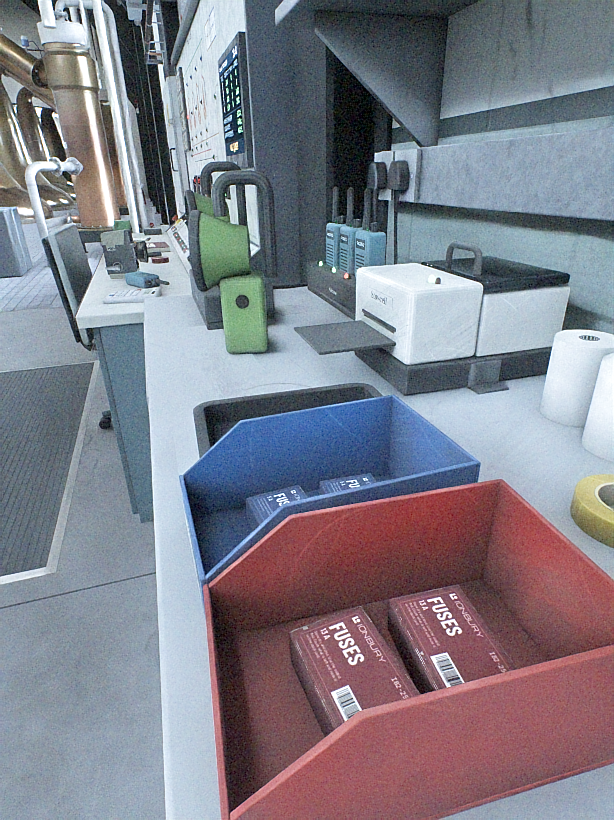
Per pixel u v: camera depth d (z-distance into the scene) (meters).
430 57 0.846
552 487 0.390
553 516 0.357
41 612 1.370
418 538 0.270
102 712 1.113
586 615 0.217
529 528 0.248
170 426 0.498
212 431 0.475
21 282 5.703
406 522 0.263
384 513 0.256
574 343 0.455
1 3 21.302
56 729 1.082
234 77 1.246
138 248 1.690
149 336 0.779
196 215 0.618
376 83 0.837
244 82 1.184
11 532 1.677
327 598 0.272
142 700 1.135
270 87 1.178
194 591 0.301
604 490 0.360
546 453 0.436
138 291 1.419
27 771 1.009
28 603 1.401
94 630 1.311
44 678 1.191
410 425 0.352
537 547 0.244
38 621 1.343
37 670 1.211
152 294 1.379
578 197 0.578
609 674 0.178
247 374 0.623
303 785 0.161
